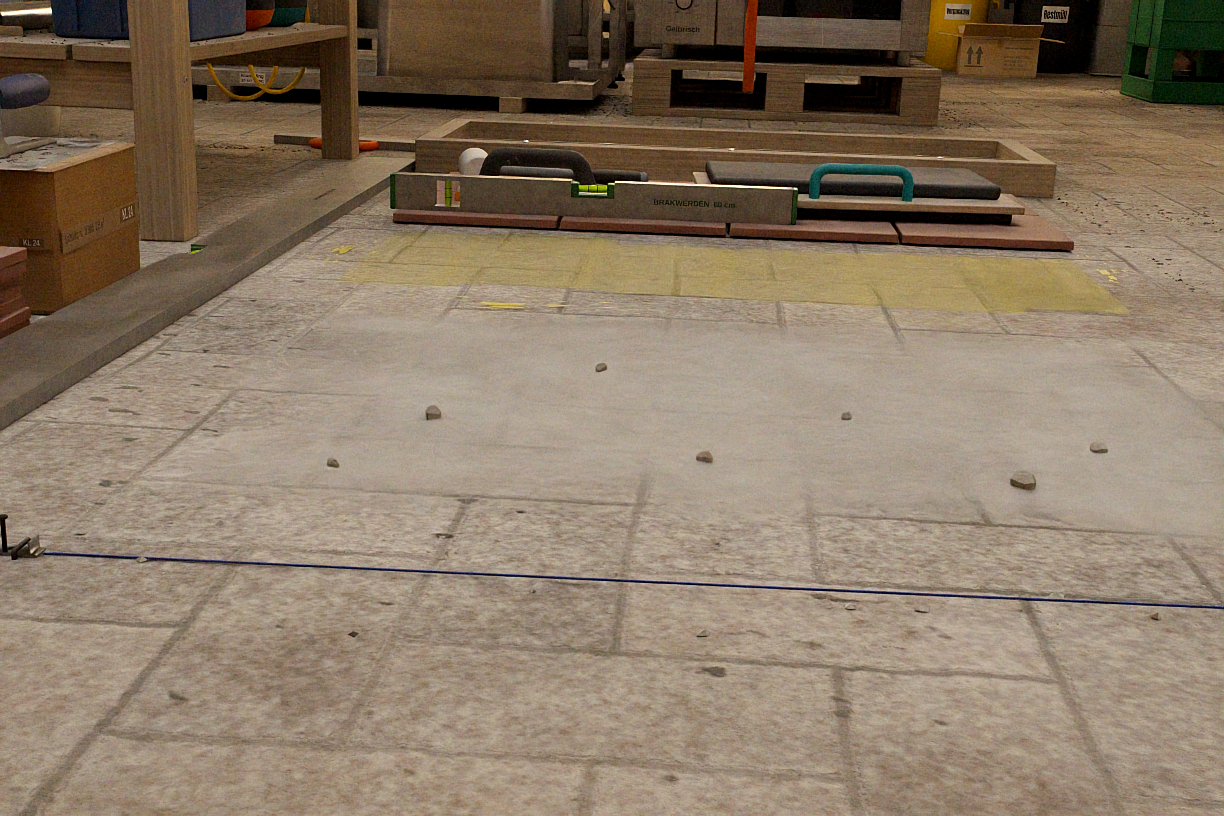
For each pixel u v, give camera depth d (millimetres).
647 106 4003
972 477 1165
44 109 3069
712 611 904
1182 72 6352
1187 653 870
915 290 1861
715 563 978
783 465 1178
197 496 1069
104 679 796
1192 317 1756
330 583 927
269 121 3554
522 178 2229
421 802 688
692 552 995
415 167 2772
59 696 777
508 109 3953
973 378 1456
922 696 806
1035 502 1113
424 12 4056
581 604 908
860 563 986
